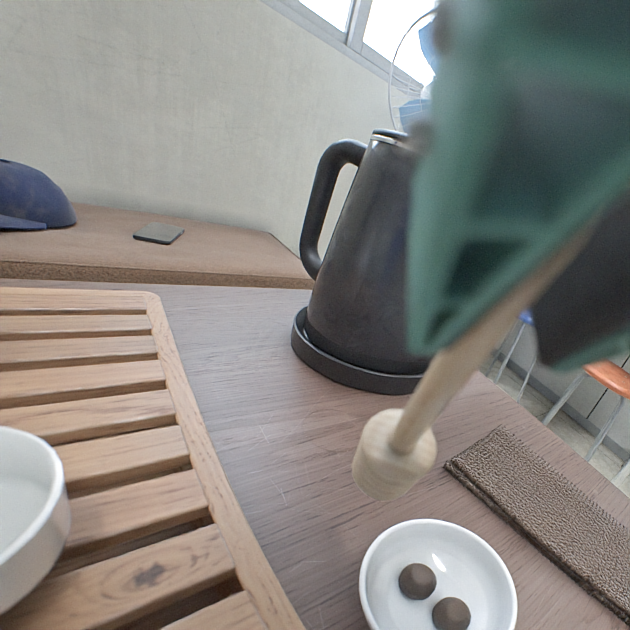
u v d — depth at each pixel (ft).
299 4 2.326
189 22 1.843
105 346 0.513
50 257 1.370
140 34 1.732
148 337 0.581
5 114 1.556
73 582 0.263
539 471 1.008
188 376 0.773
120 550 0.408
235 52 2.112
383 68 3.020
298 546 0.572
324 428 0.845
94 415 0.406
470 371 0.176
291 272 2.448
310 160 3.054
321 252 3.860
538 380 6.206
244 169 2.713
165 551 0.326
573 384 3.673
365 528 0.666
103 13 1.571
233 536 0.380
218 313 1.058
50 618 0.235
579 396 5.743
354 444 0.845
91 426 0.394
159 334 0.607
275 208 3.146
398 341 1.011
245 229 2.922
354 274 0.899
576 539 0.835
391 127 3.349
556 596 0.706
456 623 0.509
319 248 3.806
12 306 0.484
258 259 2.364
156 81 1.934
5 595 0.189
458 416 1.146
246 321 1.089
